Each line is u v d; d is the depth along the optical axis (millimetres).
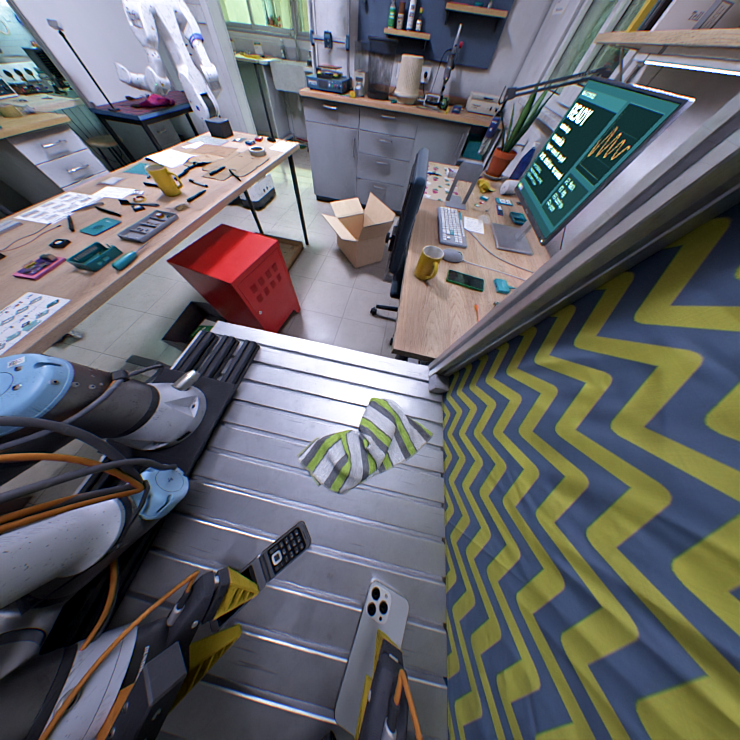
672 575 106
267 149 1186
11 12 1395
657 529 115
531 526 188
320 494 335
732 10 412
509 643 183
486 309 628
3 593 111
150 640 178
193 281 926
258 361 454
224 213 2115
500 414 259
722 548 94
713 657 90
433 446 399
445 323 584
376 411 395
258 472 344
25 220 670
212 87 1647
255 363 462
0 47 1392
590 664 129
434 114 1546
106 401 219
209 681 233
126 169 919
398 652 187
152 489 199
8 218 669
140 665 166
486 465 264
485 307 633
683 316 123
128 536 181
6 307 486
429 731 225
